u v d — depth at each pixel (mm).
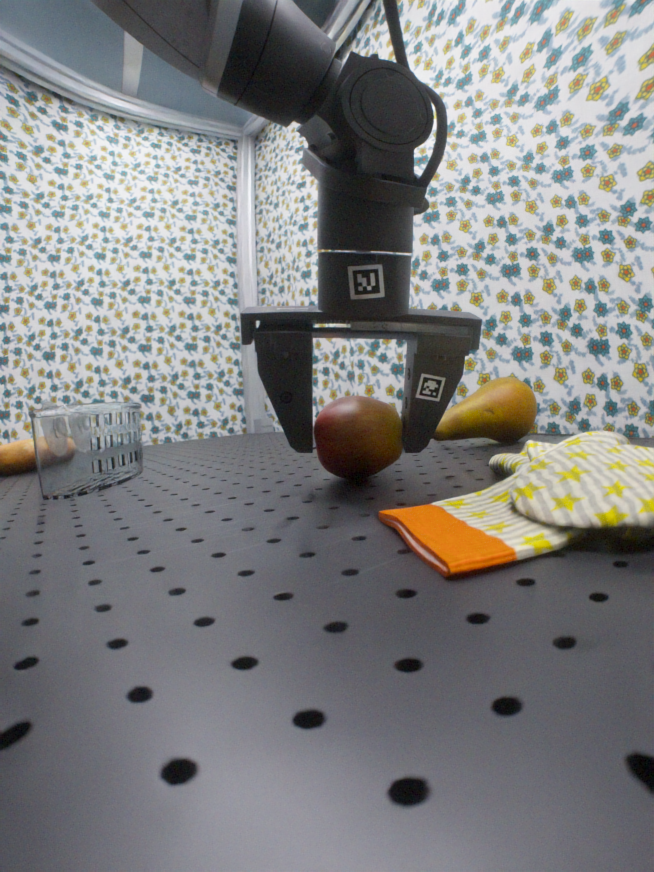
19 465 489
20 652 76
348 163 189
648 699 50
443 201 582
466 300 590
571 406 489
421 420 277
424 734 56
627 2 333
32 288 738
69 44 1001
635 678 56
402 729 59
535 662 71
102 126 774
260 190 1030
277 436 873
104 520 219
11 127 671
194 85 1260
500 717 57
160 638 93
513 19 415
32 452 499
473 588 112
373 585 122
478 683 68
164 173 900
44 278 753
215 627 100
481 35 449
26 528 198
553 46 382
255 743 57
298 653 87
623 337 399
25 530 193
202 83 155
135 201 869
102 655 81
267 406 1098
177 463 498
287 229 944
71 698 62
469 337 244
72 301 800
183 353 1000
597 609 84
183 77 1229
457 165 547
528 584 112
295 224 907
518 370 548
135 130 832
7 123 667
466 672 73
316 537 175
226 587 126
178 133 906
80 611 103
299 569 140
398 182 196
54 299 776
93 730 55
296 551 158
